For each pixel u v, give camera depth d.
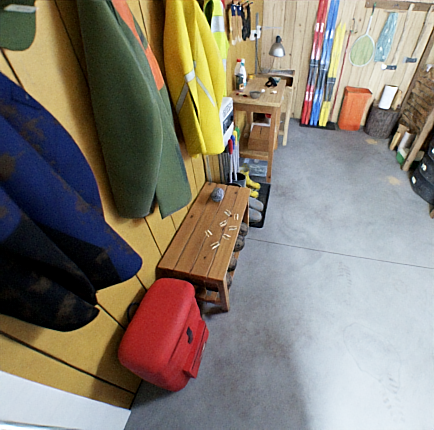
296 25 2.789
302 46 2.919
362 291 1.328
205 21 0.876
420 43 2.666
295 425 0.858
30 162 0.336
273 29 2.860
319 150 2.723
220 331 1.127
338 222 1.779
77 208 0.415
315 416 0.881
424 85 2.652
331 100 3.270
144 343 0.690
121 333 0.778
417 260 1.514
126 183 0.617
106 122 0.526
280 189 2.088
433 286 1.362
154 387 0.932
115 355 0.755
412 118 2.841
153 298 0.805
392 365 1.031
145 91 0.522
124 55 0.480
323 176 2.285
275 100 1.702
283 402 0.915
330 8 2.616
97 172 0.602
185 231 1.129
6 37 0.358
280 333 1.131
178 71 0.815
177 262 0.996
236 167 1.720
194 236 1.107
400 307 1.255
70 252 0.427
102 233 0.468
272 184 2.144
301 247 1.579
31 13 0.386
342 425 0.861
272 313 1.210
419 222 1.808
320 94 3.093
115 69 0.485
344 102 3.254
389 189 2.151
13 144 0.313
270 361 1.032
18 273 0.338
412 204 1.985
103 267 0.488
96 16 0.440
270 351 1.065
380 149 2.809
